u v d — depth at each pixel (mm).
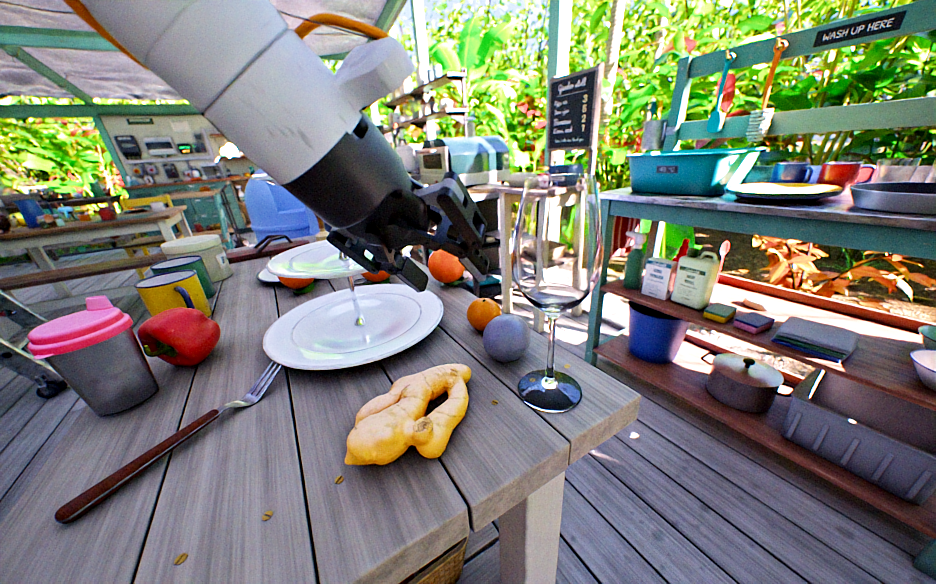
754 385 1115
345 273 387
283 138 179
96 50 3107
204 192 3887
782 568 848
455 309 568
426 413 346
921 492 825
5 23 2929
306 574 218
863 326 1026
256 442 325
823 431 955
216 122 177
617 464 1151
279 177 200
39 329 335
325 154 190
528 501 418
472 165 2203
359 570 218
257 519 254
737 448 1177
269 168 195
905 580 810
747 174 1120
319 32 3709
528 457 289
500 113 4405
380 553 227
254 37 157
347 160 198
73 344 328
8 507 1157
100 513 268
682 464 1134
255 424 348
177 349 425
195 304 580
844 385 1104
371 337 476
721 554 885
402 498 262
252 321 579
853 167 934
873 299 2389
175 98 4903
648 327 1379
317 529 244
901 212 721
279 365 447
